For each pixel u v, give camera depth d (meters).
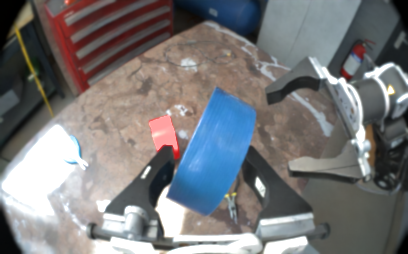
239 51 0.804
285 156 0.567
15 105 1.173
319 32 1.230
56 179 0.446
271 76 0.744
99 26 0.720
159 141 0.439
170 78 0.681
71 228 0.387
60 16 0.542
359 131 0.178
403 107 0.169
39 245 0.330
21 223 0.342
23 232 0.330
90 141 0.525
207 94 0.658
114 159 0.508
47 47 1.515
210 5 1.707
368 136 1.418
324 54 1.314
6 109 1.112
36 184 0.421
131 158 0.516
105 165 0.495
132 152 0.526
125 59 0.989
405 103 0.163
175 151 0.459
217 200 0.174
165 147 0.180
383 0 0.869
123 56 0.998
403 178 0.227
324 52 1.303
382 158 0.242
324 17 1.119
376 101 0.166
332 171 0.166
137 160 0.516
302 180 0.531
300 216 0.118
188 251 0.088
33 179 0.426
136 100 0.618
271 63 0.789
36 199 0.398
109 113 0.583
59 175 0.454
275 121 0.630
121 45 0.907
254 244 0.092
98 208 0.432
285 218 0.118
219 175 0.167
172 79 0.679
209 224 0.451
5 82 1.118
